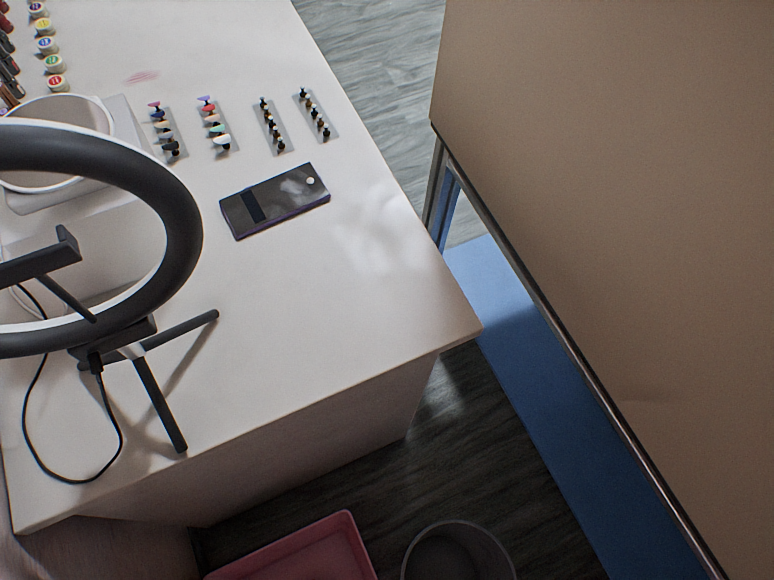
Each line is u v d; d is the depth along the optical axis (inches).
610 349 24.57
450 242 63.48
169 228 16.00
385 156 69.34
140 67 34.70
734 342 17.67
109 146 12.79
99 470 23.55
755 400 17.74
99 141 12.63
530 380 46.40
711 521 22.25
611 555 40.32
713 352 18.70
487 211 31.73
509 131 25.83
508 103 25.02
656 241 19.32
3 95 30.66
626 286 21.84
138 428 24.35
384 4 82.68
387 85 74.99
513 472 51.85
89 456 23.81
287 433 31.08
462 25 26.30
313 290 27.42
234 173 30.80
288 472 42.46
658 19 15.90
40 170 12.18
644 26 16.45
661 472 24.35
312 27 80.45
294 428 30.77
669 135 17.07
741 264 16.32
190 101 33.33
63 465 23.65
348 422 35.78
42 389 25.19
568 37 19.72
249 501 46.60
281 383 25.24
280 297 27.25
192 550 45.32
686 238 17.96
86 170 12.62
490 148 28.17
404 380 32.23
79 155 12.29
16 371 25.60
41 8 36.29
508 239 30.03
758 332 16.64
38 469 23.58
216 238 28.85
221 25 36.45
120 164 13.04
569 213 23.68
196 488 33.28
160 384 25.26
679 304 19.40
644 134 18.02
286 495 51.06
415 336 26.25
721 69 14.63
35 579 22.87
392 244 28.61
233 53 35.22
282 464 38.54
